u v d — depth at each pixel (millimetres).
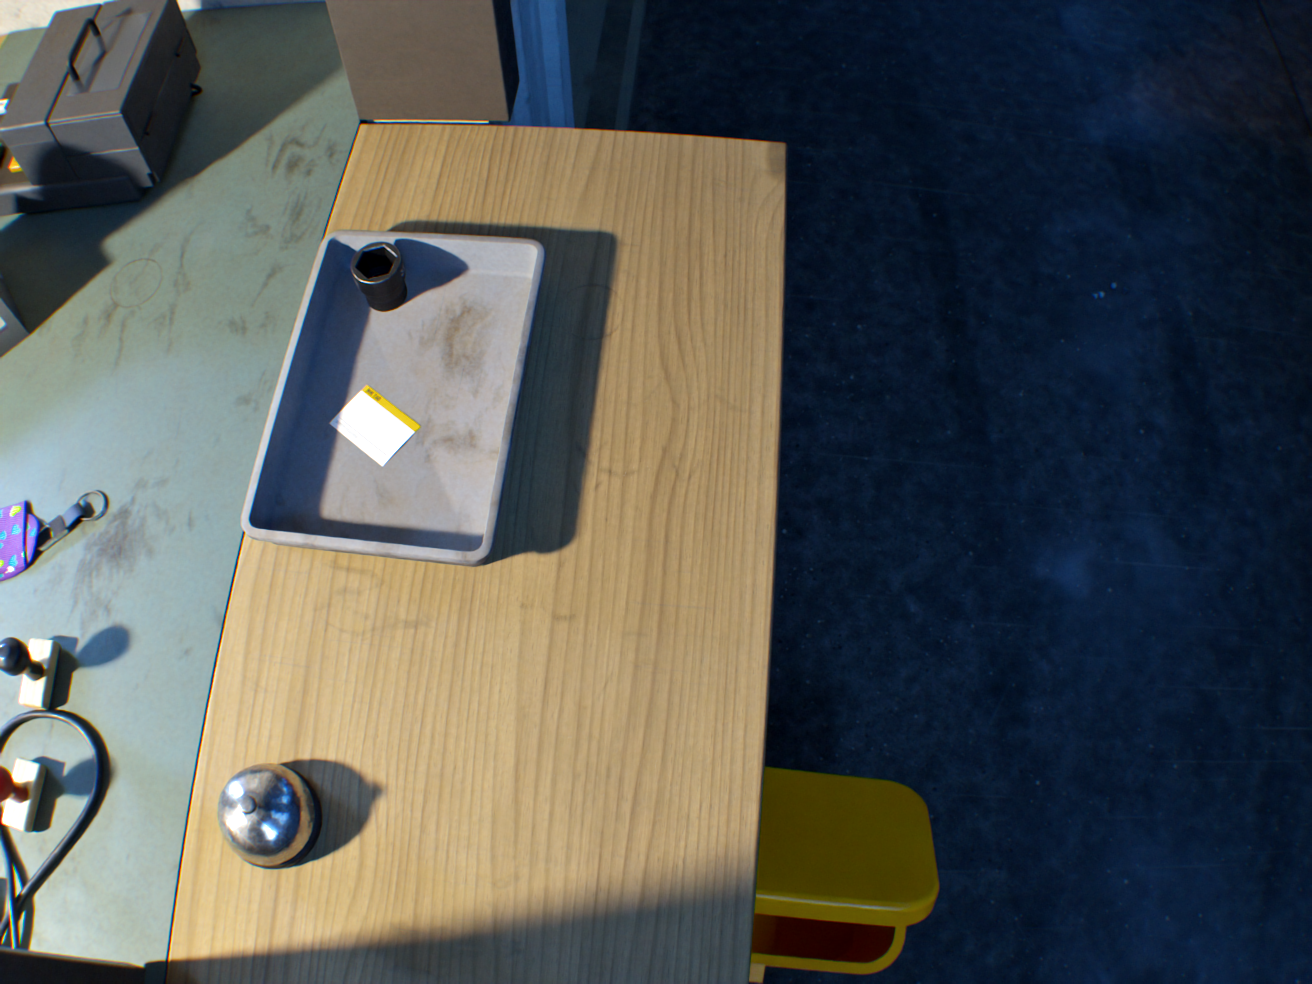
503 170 1096
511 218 1069
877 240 2229
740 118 2373
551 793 840
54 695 868
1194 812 1731
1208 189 2318
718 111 2382
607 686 876
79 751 848
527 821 831
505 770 848
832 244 2224
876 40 2493
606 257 1048
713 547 924
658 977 781
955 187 2294
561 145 1110
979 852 1720
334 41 1190
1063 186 2304
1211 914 1653
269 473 921
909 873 1261
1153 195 2302
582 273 1040
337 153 1112
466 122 1142
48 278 1056
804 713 1825
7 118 961
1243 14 2622
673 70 2439
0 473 959
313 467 953
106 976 694
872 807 1377
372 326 1013
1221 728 1793
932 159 2328
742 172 1093
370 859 817
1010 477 2003
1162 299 2178
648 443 965
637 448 963
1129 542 1946
